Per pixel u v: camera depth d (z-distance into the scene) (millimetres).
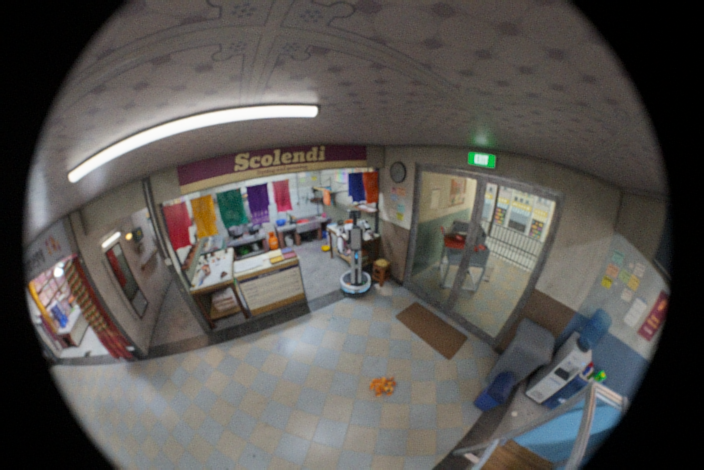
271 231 4931
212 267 2460
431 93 440
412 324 2459
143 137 296
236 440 869
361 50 241
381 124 1059
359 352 2101
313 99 547
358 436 1107
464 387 1417
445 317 2504
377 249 3619
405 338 2251
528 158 1100
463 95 392
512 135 666
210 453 600
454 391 1409
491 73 214
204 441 701
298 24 145
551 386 695
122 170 533
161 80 139
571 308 841
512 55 121
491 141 1023
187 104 300
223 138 920
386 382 1648
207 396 1239
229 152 1650
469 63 211
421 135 1398
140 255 2067
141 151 456
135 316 1450
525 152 999
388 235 3306
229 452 707
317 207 5455
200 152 1166
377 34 183
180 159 1148
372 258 3930
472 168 1697
